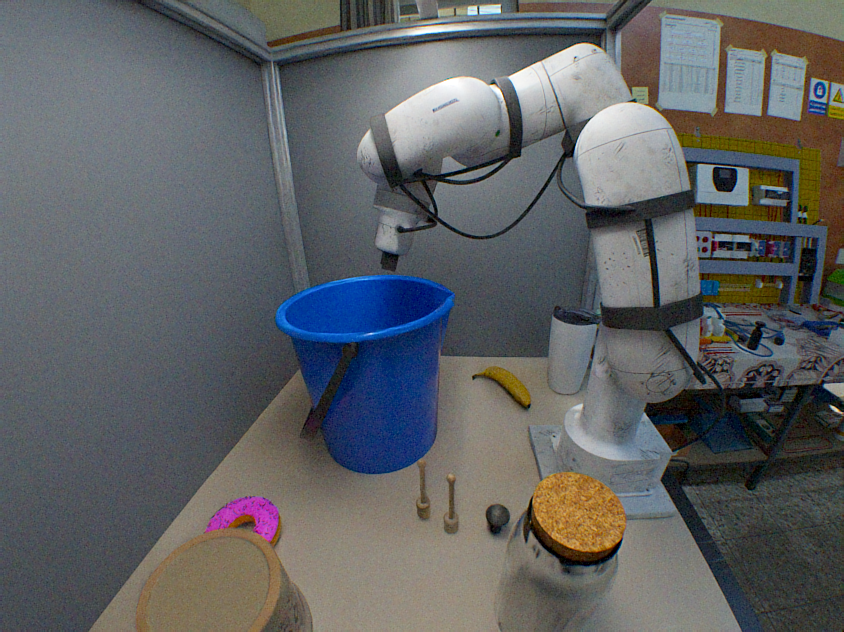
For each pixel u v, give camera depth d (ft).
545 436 1.693
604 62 0.828
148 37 1.072
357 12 3.716
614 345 0.857
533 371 2.397
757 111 3.526
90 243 0.972
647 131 0.626
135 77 1.058
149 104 1.151
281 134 2.095
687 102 3.734
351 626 0.927
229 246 1.772
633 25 3.486
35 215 0.769
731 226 3.849
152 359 1.261
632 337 0.800
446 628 0.913
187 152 1.407
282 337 2.370
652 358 0.787
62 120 0.808
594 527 0.634
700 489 3.873
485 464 1.605
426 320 1.283
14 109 0.649
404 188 1.162
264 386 2.126
